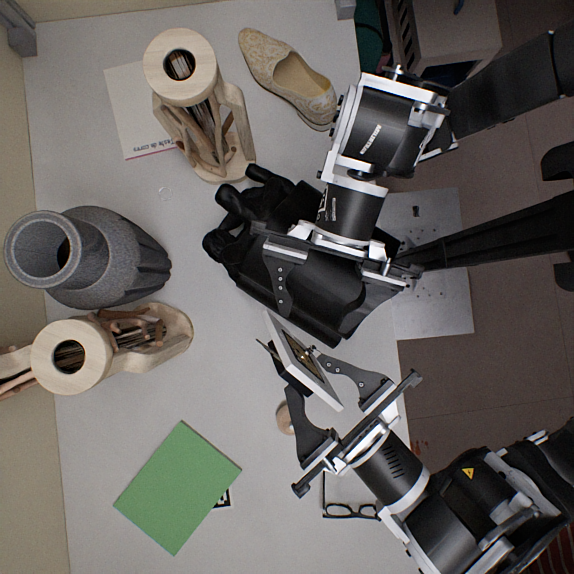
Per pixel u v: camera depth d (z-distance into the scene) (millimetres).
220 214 706
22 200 673
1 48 666
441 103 335
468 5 1159
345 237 284
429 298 939
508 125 1448
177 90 409
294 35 720
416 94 253
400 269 308
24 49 697
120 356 432
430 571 269
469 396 1406
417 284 902
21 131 693
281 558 680
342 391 692
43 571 615
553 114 1450
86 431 690
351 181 270
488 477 332
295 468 686
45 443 656
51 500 654
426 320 947
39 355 397
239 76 717
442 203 959
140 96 708
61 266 527
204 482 676
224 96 466
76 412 691
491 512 318
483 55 1187
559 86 315
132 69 711
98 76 717
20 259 410
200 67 410
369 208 277
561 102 1452
